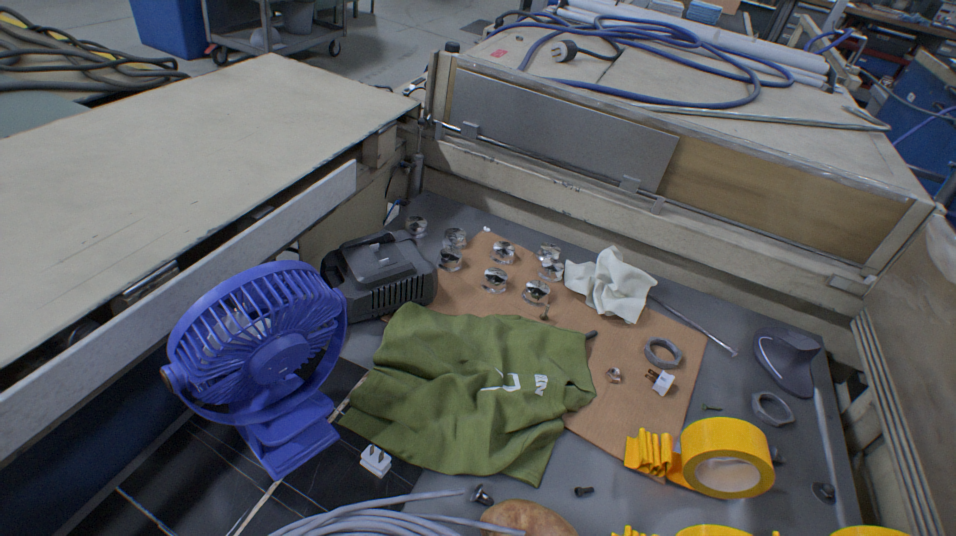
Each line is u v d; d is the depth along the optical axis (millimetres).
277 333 467
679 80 1411
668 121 809
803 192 789
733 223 894
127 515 473
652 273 1005
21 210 535
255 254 616
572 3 1948
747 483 574
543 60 1470
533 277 850
